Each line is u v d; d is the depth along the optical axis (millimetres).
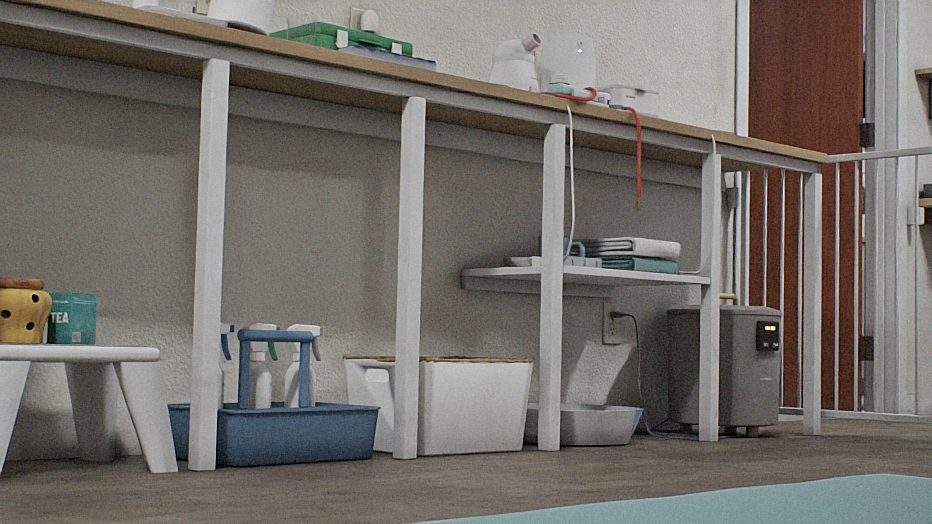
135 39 2252
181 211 2690
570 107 2977
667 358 3761
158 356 2310
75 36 2337
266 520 1713
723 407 3474
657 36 3776
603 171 3562
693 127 3289
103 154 2574
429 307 3145
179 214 2686
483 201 3279
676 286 3800
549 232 2951
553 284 2938
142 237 2627
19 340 2200
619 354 3618
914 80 4796
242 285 2785
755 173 5067
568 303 3482
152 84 2628
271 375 2829
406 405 2633
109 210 2579
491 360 2814
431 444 2711
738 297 3987
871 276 4726
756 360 3488
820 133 4865
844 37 4815
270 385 2617
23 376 2137
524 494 2074
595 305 3556
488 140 3267
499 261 3311
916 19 4820
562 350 3460
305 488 2087
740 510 1875
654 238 3738
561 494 2086
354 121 2978
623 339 3631
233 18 2383
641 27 3727
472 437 2789
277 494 1999
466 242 3235
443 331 3174
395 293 3074
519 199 3367
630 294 3658
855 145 4755
